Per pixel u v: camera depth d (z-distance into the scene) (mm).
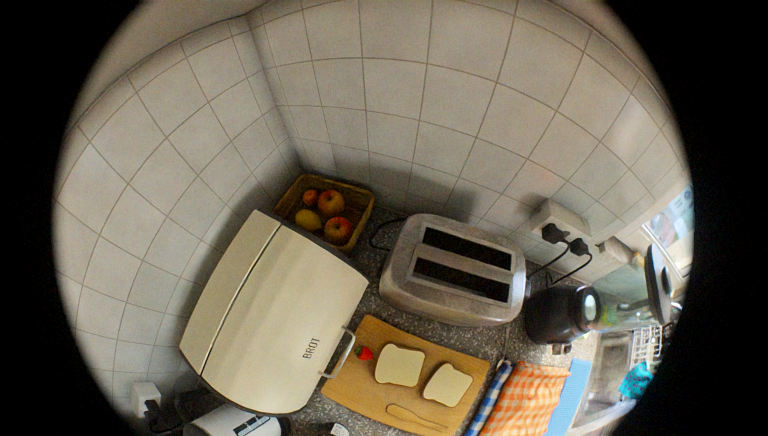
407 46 174
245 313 236
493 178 297
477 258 318
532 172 240
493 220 386
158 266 187
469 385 264
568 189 214
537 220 279
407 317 388
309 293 288
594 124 111
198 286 288
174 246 221
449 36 141
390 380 289
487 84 173
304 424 242
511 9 73
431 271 305
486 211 375
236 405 155
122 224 110
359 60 214
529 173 245
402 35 162
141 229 148
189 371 231
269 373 213
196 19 63
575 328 189
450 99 219
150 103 101
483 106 203
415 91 231
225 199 324
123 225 112
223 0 58
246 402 168
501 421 191
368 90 258
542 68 111
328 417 258
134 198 127
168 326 199
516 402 207
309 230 475
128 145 93
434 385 275
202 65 148
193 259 270
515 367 262
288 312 262
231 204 344
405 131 304
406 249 276
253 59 230
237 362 195
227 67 194
